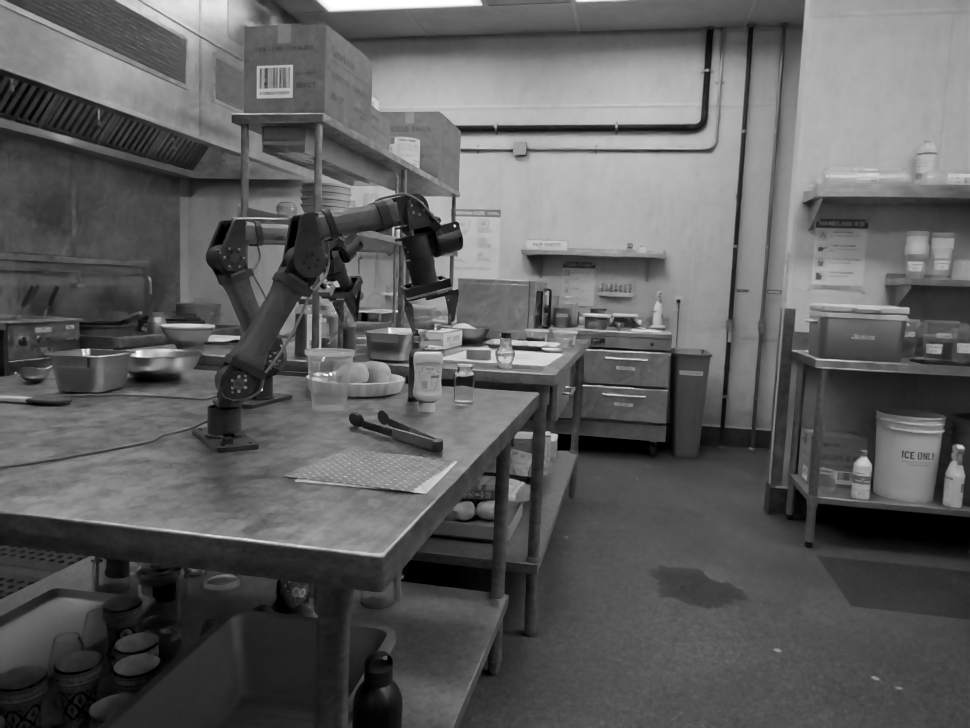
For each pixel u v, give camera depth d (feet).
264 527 2.983
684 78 18.225
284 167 18.125
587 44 18.623
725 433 18.759
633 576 9.924
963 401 12.243
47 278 15.898
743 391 18.603
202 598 6.936
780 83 17.584
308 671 5.275
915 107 11.999
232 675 5.246
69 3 11.136
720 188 18.283
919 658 7.940
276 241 5.873
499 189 19.404
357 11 17.666
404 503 3.384
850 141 12.240
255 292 21.093
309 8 17.677
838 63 12.172
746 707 6.860
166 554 2.911
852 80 12.152
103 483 3.516
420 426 5.238
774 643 8.155
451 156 13.065
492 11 17.411
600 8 16.968
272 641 5.322
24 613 6.460
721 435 18.584
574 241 19.127
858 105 12.167
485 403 6.389
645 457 17.158
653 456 17.172
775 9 16.636
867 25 12.035
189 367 7.040
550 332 16.933
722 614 8.846
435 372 5.796
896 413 11.853
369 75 9.029
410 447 4.551
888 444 11.260
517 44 18.975
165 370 6.840
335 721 3.041
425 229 4.973
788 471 12.909
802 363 12.438
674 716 6.668
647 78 18.402
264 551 2.822
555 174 19.073
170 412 5.399
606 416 16.860
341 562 2.760
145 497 3.322
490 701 6.794
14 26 10.240
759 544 11.411
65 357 5.966
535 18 17.754
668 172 18.500
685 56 18.175
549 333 16.953
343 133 8.312
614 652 7.809
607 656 7.718
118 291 18.107
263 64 8.043
